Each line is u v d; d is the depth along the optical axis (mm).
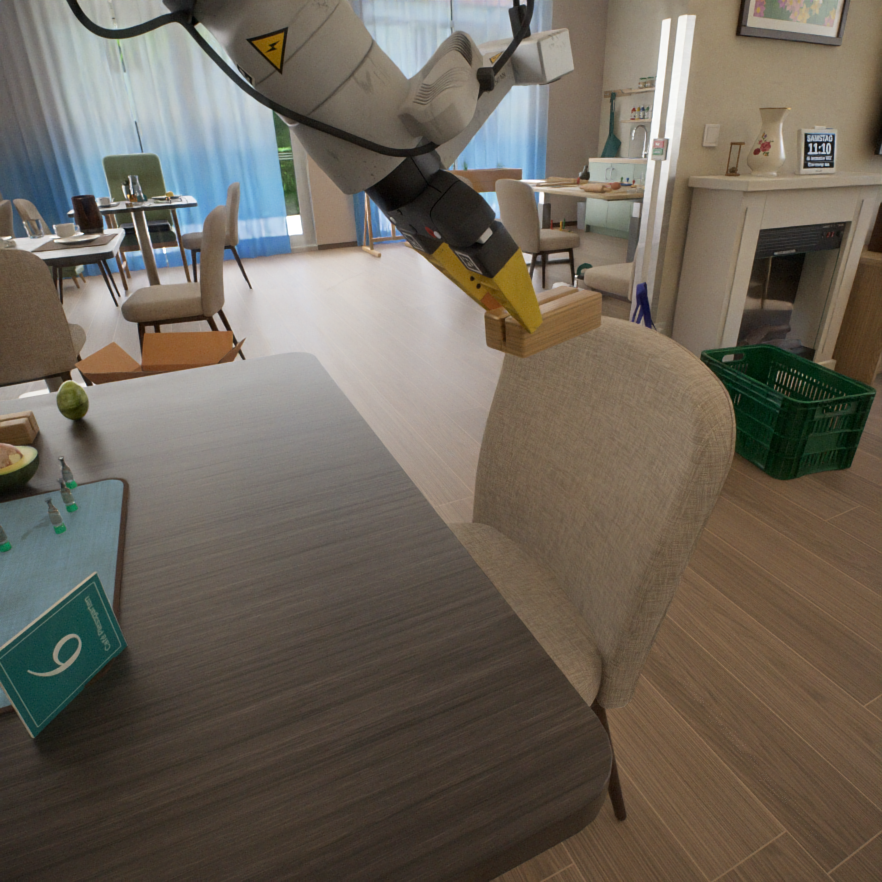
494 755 350
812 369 2163
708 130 2211
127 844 306
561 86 7018
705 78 2122
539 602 853
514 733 363
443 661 416
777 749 1109
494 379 2897
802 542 1680
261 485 640
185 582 499
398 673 408
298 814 320
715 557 1635
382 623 451
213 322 2787
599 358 805
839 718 1162
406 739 361
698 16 2002
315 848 304
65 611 378
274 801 327
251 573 508
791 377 2268
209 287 2670
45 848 303
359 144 311
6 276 1828
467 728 367
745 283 2291
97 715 380
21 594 484
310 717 377
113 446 734
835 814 991
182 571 512
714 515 1816
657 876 920
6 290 1851
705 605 1469
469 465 2142
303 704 386
